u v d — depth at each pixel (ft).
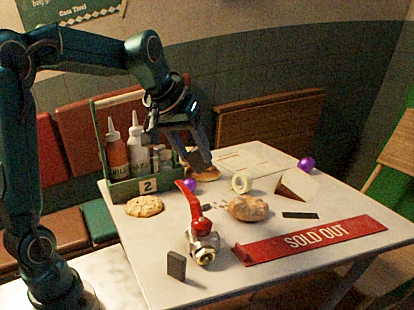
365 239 1.350
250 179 1.796
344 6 2.695
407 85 3.226
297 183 1.755
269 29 2.938
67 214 4.173
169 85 1.060
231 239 1.612
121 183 2.096
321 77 3.502
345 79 3.543
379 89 3.696
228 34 2.961
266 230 1.593
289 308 3.721
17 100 0.780
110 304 1.727
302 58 3.262
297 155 4.304
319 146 4.527
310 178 1.802
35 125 0.868
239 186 1.922
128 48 0.919
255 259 1.437
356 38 3.037
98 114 3.431
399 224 1.359
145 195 2.213
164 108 1.116
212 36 2.967
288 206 1.706
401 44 3.009
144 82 1.052
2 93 0.740
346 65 3.363
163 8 2.668
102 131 3.626
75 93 3.297
